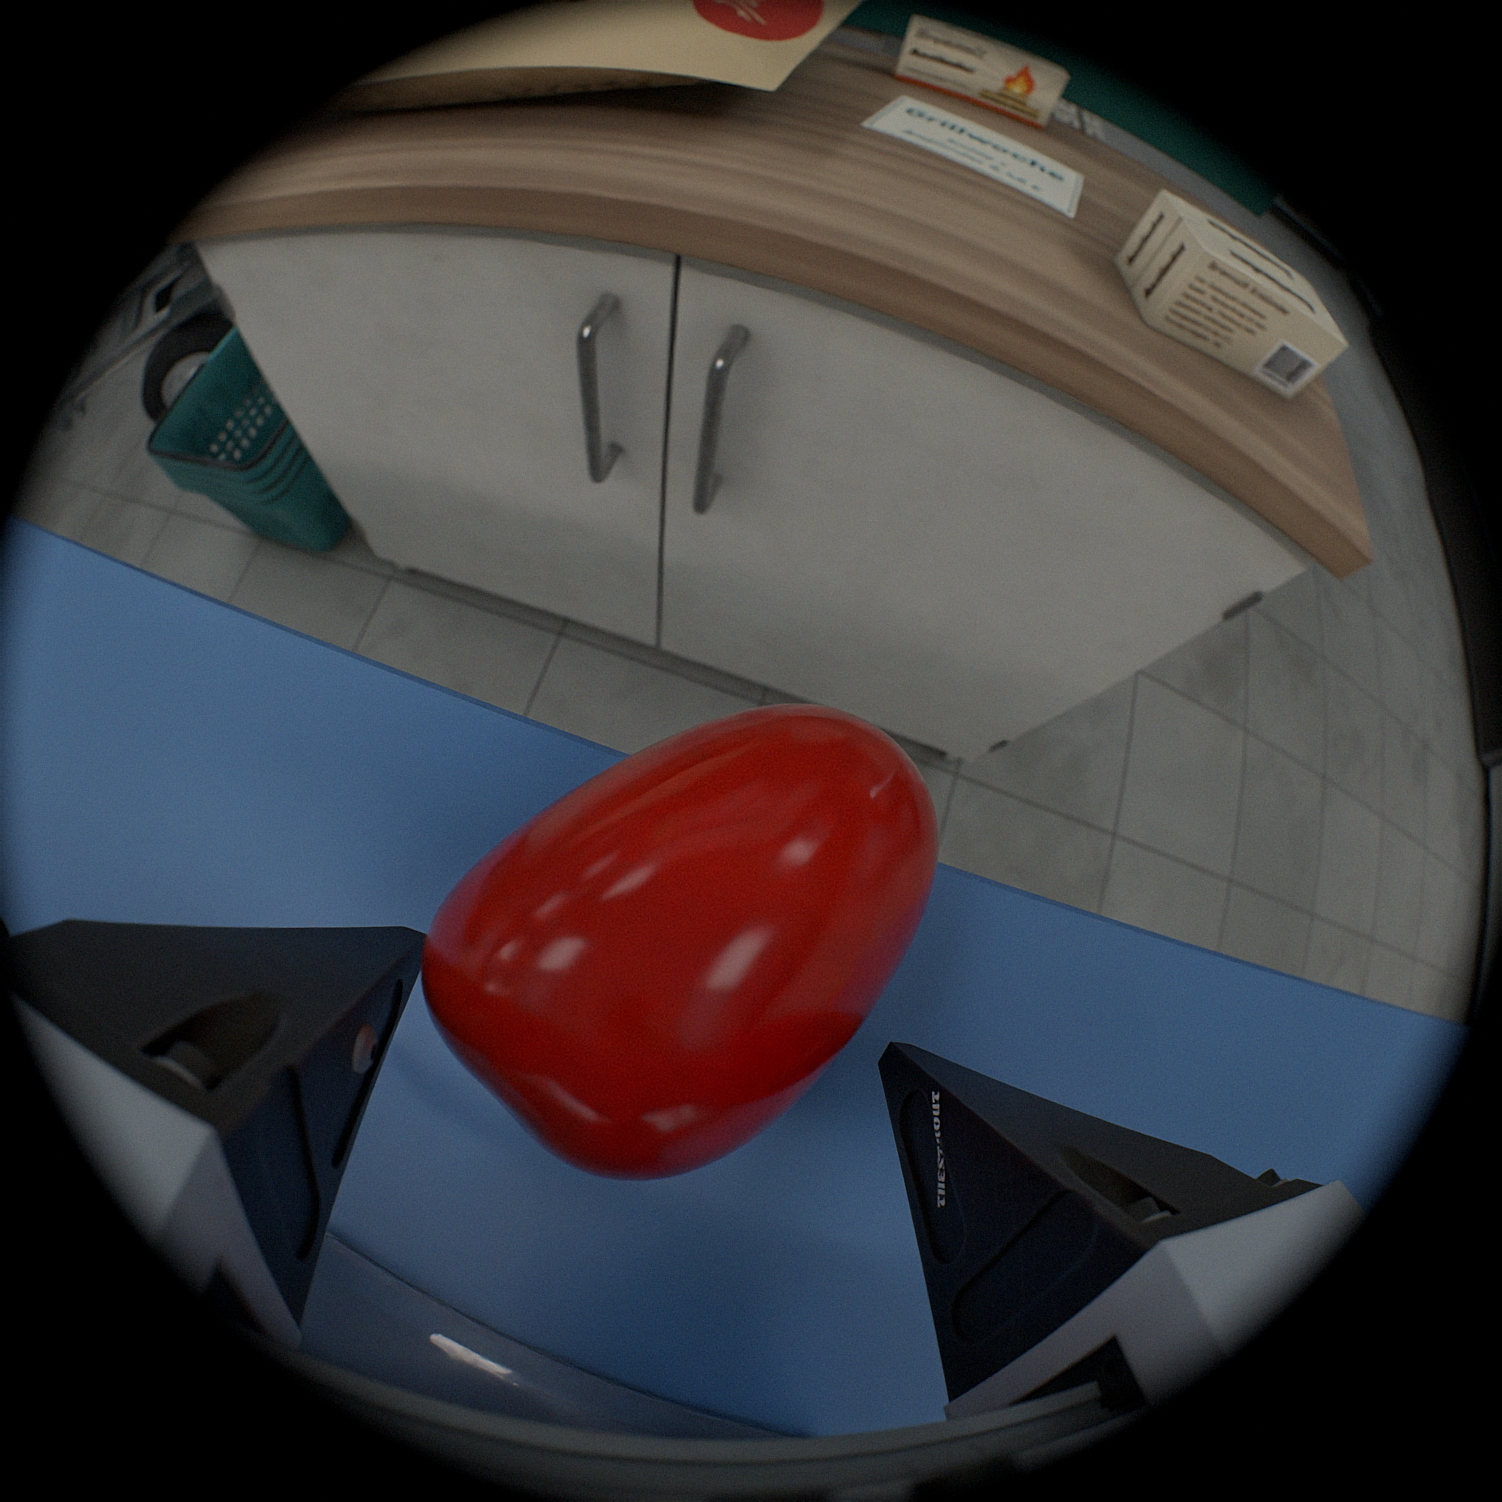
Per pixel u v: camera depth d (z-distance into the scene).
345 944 0.074
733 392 0.412
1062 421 0.338
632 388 0.433
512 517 0.664
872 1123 0.119
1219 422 0.270
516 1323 0.099
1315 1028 0.134
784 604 0.676
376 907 0.117
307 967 0.062
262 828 0.116
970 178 0.298
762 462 0.476
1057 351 0.272
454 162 0.255
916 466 0.426
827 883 0.079
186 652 0.121
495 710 0.129
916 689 0.759
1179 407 0.268
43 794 0.106
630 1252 0.107
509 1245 0.104
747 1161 0.114
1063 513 0.412
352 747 0.123
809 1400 0.100
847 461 0.445
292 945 0.066
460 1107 0.110
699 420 0.449
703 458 0.429
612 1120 0.066
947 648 0.648
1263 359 0.272
